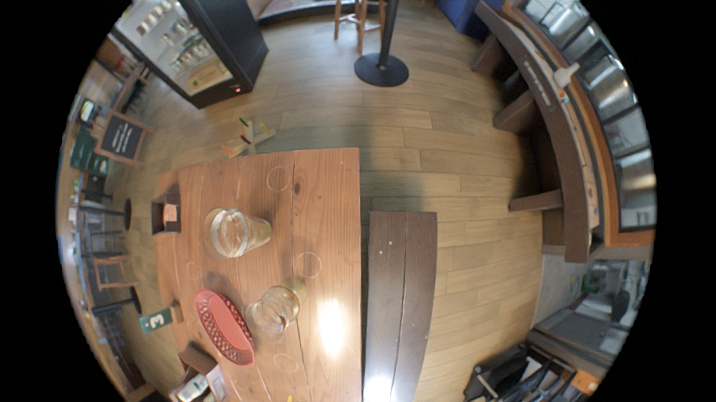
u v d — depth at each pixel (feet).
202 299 1.082
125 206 3.622
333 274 1.212
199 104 3.738
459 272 3.574
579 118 1.589
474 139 3.966
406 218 2.246
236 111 4.052
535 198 2.729
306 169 1.299
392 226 2.232
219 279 1.188
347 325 1.164
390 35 2.912
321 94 4.077
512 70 3.436
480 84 4.249
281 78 4.173
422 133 3.954
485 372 2.663
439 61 4.319
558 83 1.602
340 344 1.142
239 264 1.210
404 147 3.904
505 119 3.407
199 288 1.169
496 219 3.719
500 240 3.655
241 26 2.445
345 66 4.212
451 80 4.213
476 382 2.697
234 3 1.692
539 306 3.353
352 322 1.168
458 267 3.589
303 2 4.101
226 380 1.023
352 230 1.249
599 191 1.336
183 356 0.823
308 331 1.153
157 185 3.800
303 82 4.138
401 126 3.969
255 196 1.274
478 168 3.869
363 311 3.480
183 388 0.495
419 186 3.800
